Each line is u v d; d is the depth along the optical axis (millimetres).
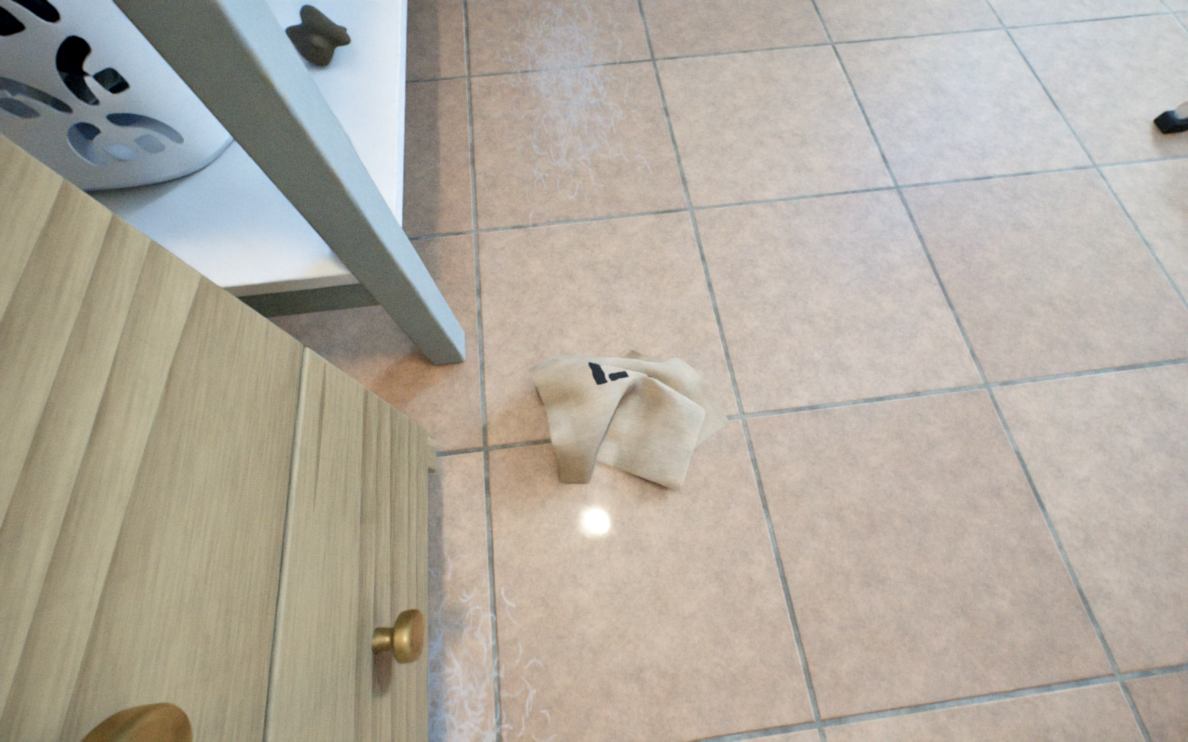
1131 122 767
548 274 665
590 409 531
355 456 330
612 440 576
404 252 419
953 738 471
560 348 624
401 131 486
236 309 228
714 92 793
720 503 553
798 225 695
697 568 527
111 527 156
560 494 557
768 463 569
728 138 756
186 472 188
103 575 151
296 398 268
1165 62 817
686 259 674
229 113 256
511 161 740
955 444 577
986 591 519
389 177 450
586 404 534
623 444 573
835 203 709
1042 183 722
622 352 599
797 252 678
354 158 334
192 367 197
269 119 262
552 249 680
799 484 560
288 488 256
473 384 606
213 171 453
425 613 428
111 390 161
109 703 149
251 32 229
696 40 839
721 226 694
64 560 141
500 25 854
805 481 562
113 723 127
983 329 633
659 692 485
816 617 510
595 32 847
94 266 160
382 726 323
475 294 654
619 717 477
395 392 602
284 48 257
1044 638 502
